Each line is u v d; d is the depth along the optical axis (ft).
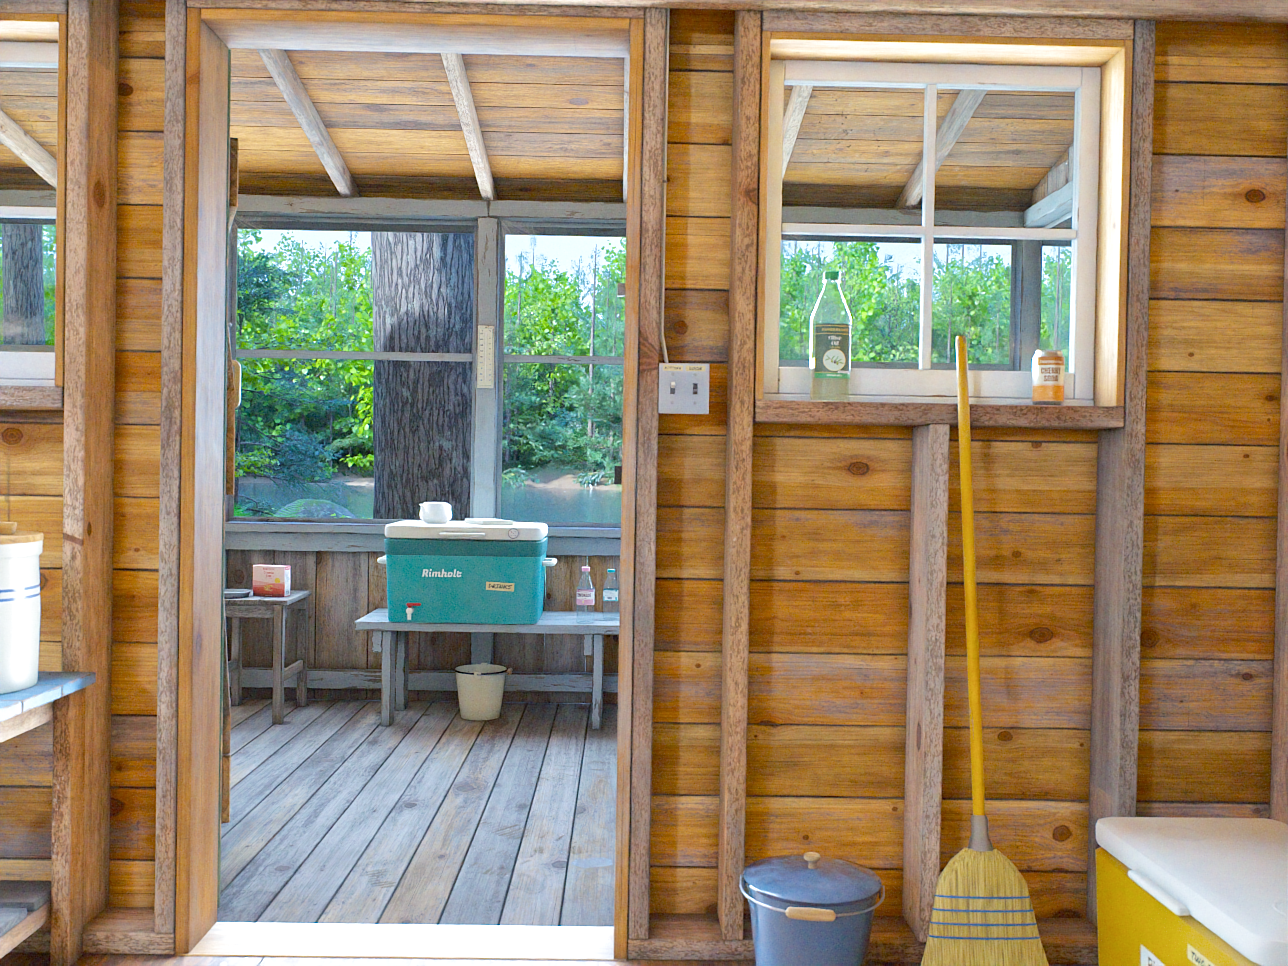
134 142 8.440
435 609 14.976
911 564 8.509
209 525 8.295
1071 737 8.613
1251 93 8.561
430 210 16.370
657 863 8.576
